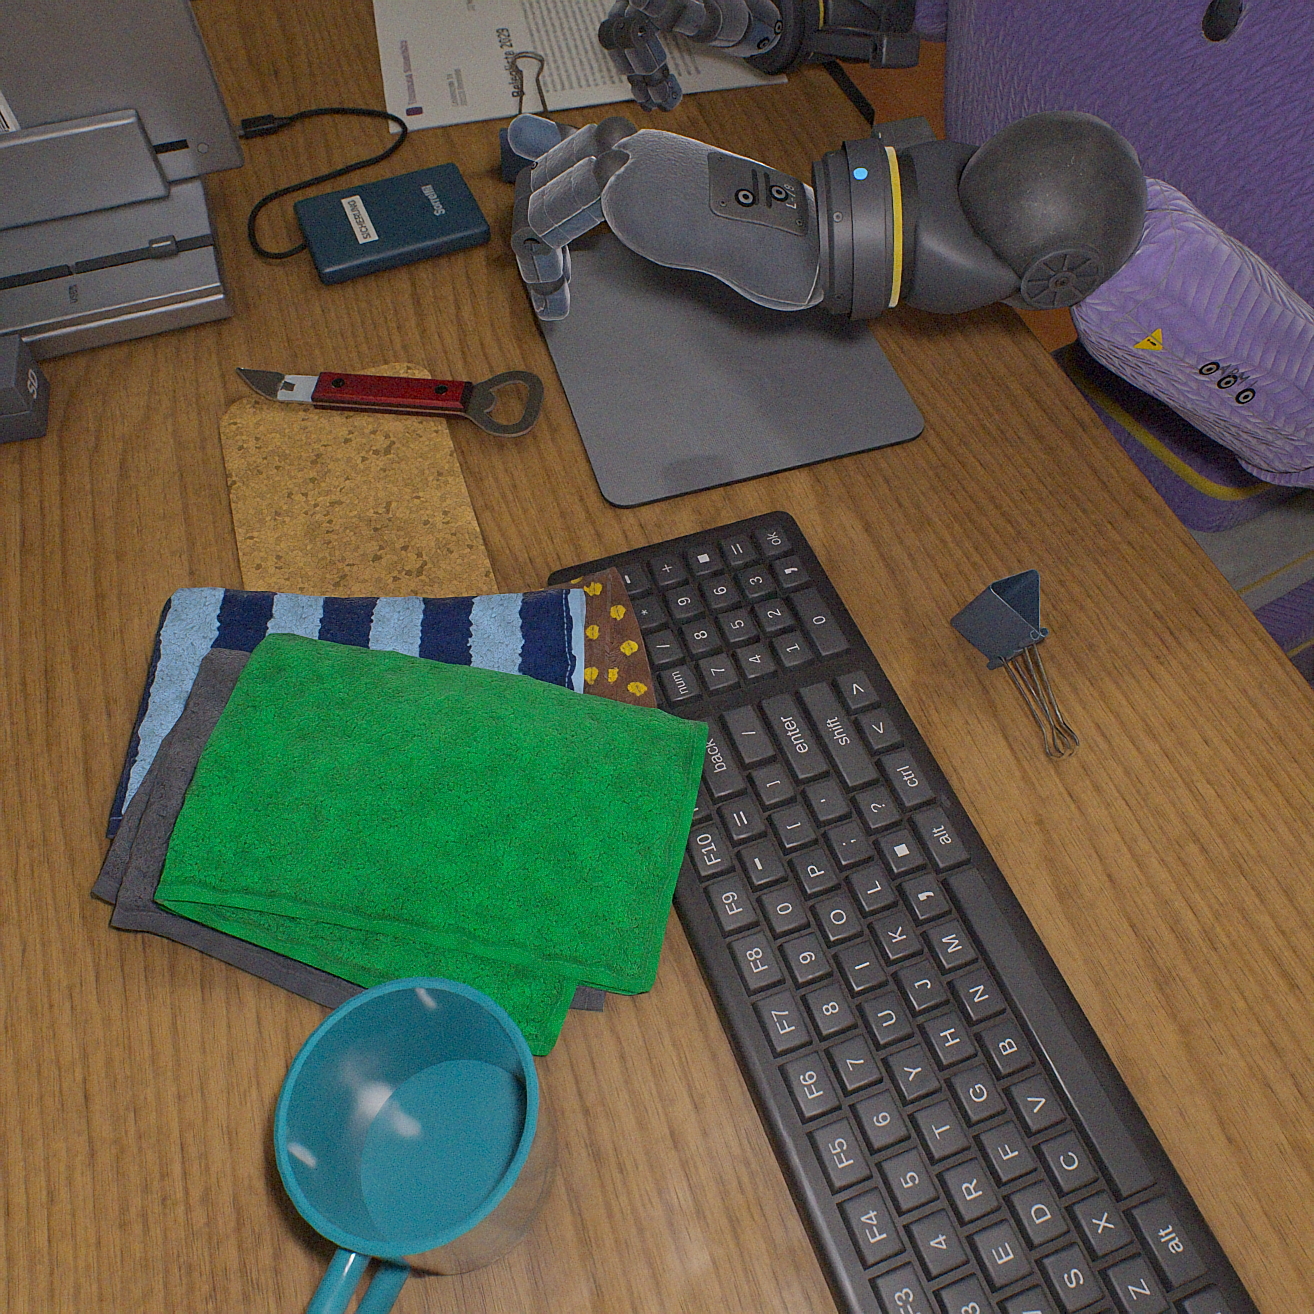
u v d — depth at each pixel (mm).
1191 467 818
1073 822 498
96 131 668
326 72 849
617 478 611
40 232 696
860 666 530
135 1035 452
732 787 484
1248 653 547
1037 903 478
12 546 595
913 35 656
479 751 451
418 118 809
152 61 657
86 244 689
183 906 437
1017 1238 388
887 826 479
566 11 887
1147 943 467
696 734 482
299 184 764
